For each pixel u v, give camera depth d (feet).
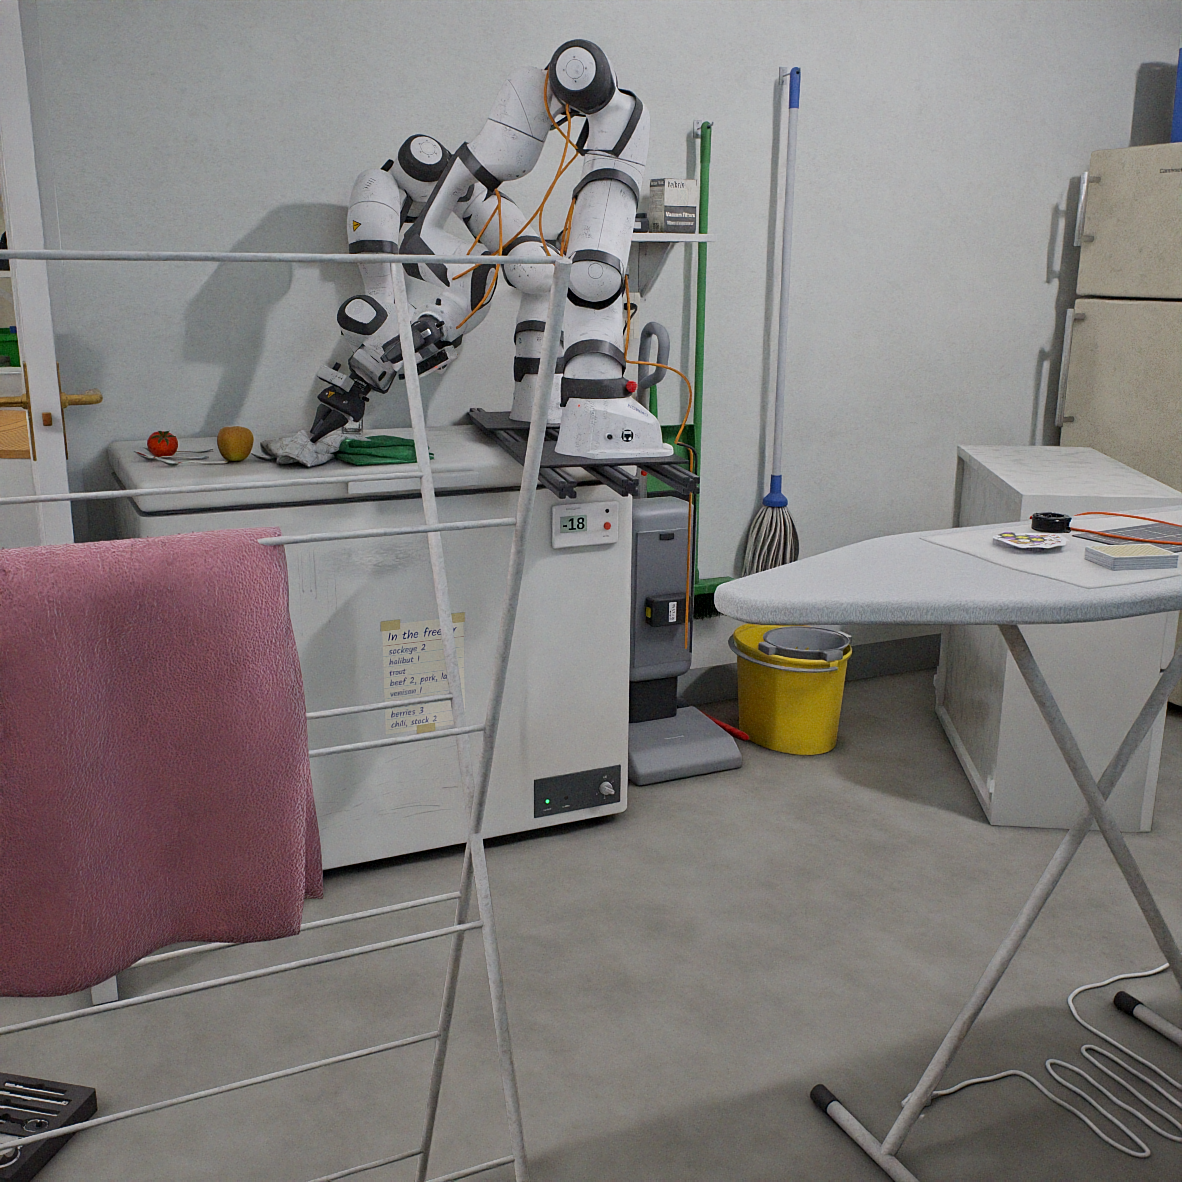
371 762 8.470
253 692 3.372
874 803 9.885
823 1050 6.797
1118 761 5.947
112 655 3.260
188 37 8.877
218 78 9.018
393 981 7.405
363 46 9.381
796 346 11.583
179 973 7.476
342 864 8.557
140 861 3.425
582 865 8.833
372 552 8.127
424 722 8.564
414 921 8.073
